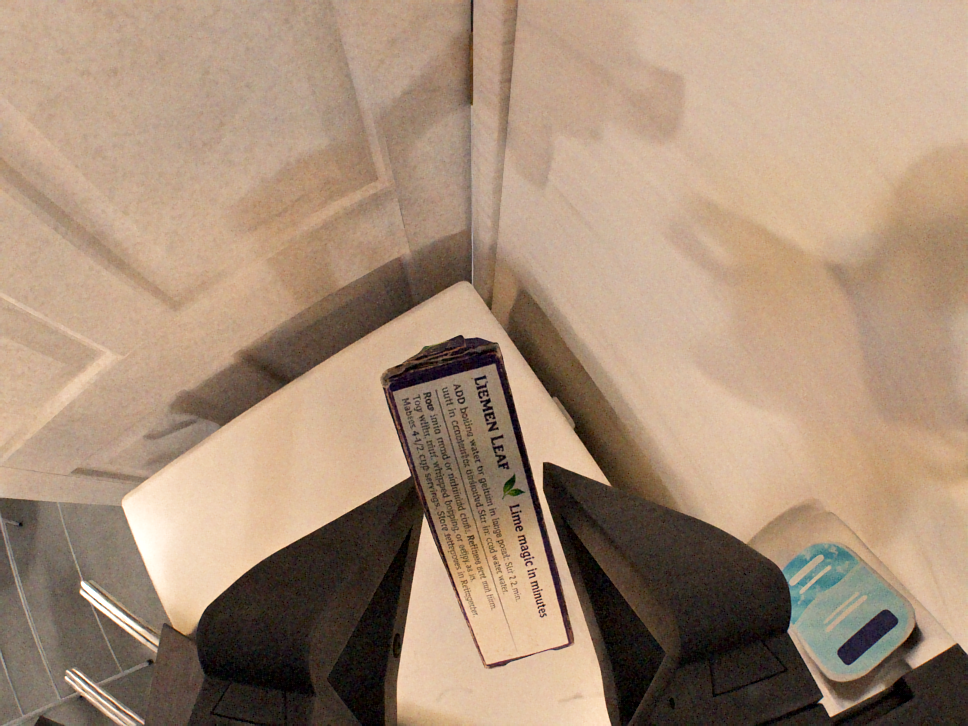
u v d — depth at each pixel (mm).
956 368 128
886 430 184
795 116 150
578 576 95
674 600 51
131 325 388
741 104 173
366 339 501
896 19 83
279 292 520
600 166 313
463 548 98
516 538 99
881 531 209
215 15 198
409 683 390
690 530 69
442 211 575
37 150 184
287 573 64
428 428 95
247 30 223
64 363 353
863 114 118
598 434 670
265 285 491
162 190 293
